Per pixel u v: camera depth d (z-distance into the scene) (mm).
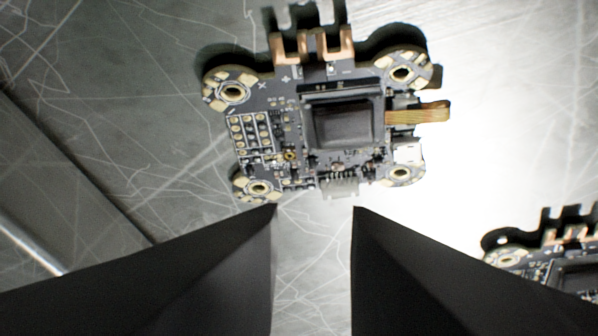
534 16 125
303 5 120
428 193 164
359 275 94
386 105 136
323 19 123
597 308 59
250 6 120
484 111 143
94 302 57
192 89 134
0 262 129
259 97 132
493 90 139
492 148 152
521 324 55
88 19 120
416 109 134
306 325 212
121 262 70
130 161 149
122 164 150
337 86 131
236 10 120
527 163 157
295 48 127
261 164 149
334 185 153
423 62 128
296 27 124
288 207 165
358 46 128
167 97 135
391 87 132
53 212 135
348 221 171
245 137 141
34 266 131
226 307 75
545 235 174
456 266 72
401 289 72
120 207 161
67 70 128
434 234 177
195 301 64
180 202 161
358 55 130
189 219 166
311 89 132
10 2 116
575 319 56
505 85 138
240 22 122
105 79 131
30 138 134
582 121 147
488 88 138
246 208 164
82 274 65
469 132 148
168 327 57
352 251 106
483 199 167
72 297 58
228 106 134
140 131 142
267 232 93
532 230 178
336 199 164
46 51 125
